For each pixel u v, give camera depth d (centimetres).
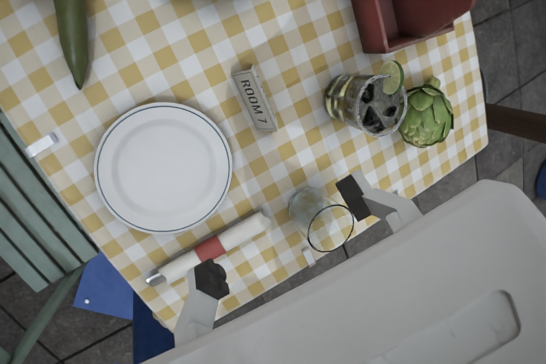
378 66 53.3
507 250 9.9
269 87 48.0
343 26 48.9
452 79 59.8
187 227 48.3
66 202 42.7
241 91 46.1
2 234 66.0
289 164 53.2
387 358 10.2
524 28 163.7
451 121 53.0
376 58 52.7
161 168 45.4
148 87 42.2
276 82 48.1
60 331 124.0
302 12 46.1
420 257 11.4
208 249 50.0
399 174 62.2
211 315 17.5
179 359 13.8
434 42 55.8
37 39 35.3
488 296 9.7
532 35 167.8
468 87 62.0
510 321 8.9
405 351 10.0
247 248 55.4
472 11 146.7
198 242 51.8
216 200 48.7
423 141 51.0
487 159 183.4
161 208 47.2
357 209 16.0
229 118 47.4
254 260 56.6
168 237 49.8
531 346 8.0
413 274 11.2
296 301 12.8
